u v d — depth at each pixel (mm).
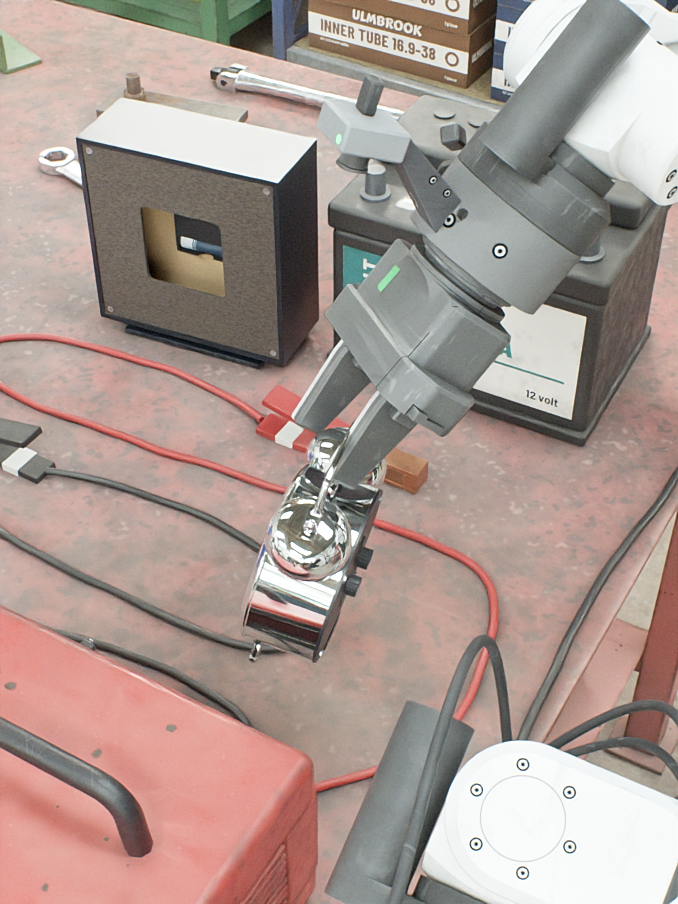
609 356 1132
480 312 747
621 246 1069
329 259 1348
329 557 752
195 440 1154
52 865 692
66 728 755
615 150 703
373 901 597
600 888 551
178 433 1161
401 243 781
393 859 604
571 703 1789
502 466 1127
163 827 708
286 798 725
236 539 1069
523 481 1114
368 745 926
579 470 1123
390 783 615
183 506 1088
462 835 564
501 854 560
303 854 781
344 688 961
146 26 1734
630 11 662
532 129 683
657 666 1835
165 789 725
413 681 965
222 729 754
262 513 1090
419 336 738
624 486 1109
